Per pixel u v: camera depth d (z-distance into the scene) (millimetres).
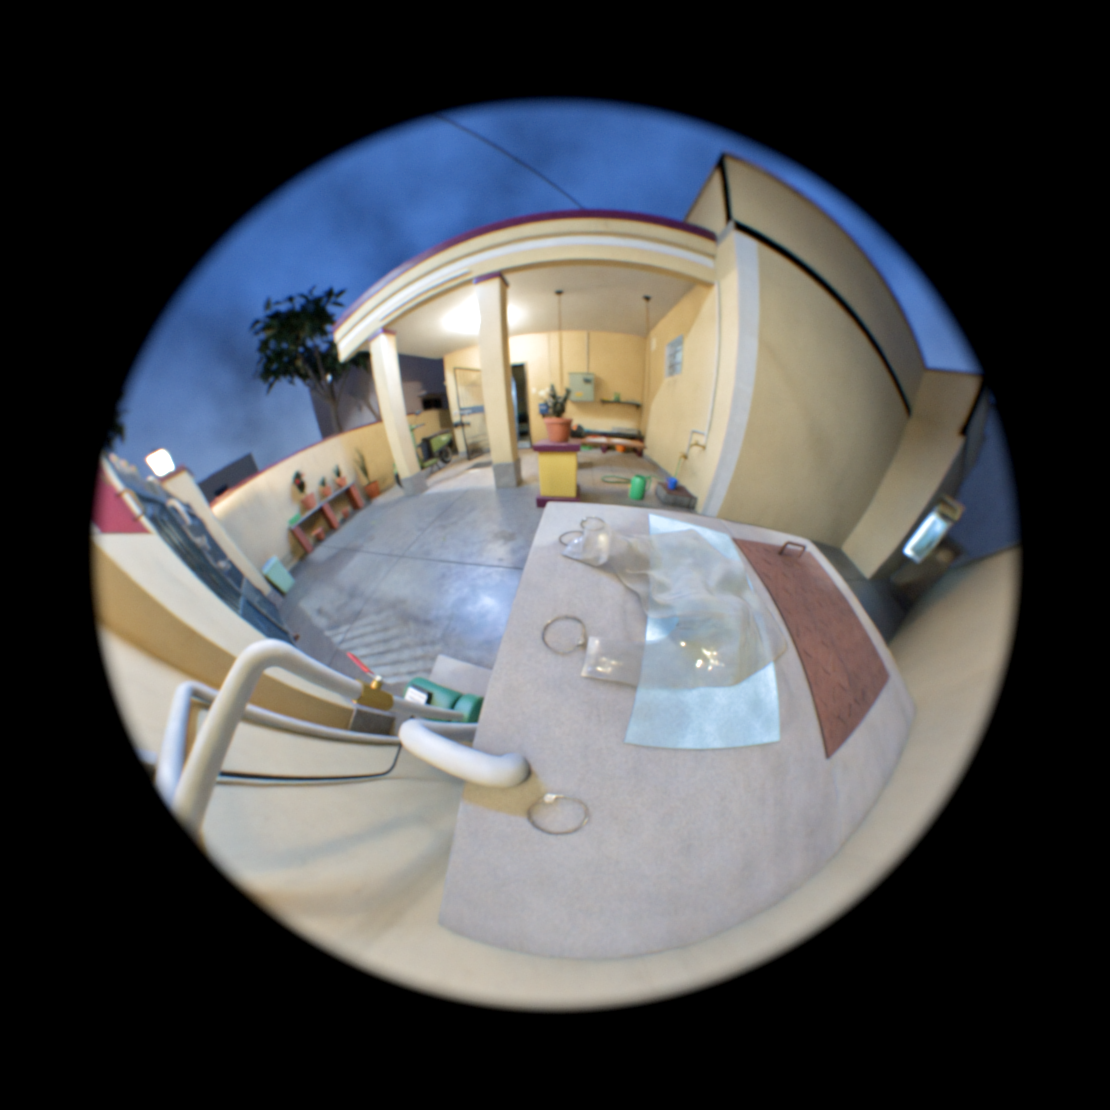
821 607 164
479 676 572
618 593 277
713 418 1101
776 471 1019
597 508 475
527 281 651
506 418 1526
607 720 148
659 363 1769
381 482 2845
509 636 229
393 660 626
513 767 91
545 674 192
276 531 814
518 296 916
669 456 2166
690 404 1395
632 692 169
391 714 433
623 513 456
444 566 1118
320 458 1340
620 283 612
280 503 822
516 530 1390
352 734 188
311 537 1459
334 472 1602
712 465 1283
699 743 103
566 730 142
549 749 126
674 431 1905
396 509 1924
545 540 379
